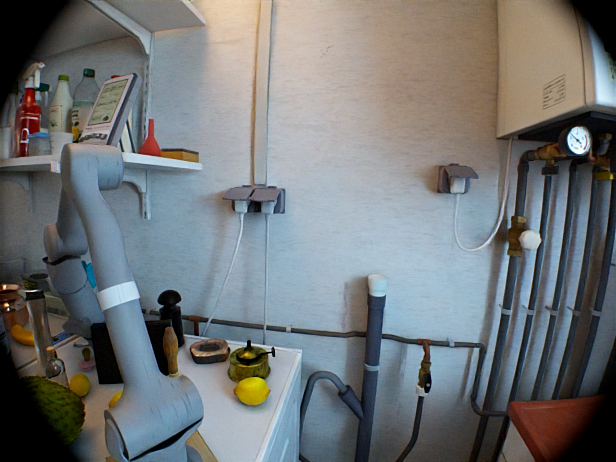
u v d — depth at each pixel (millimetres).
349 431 848
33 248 941
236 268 835
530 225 714
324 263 798
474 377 778
